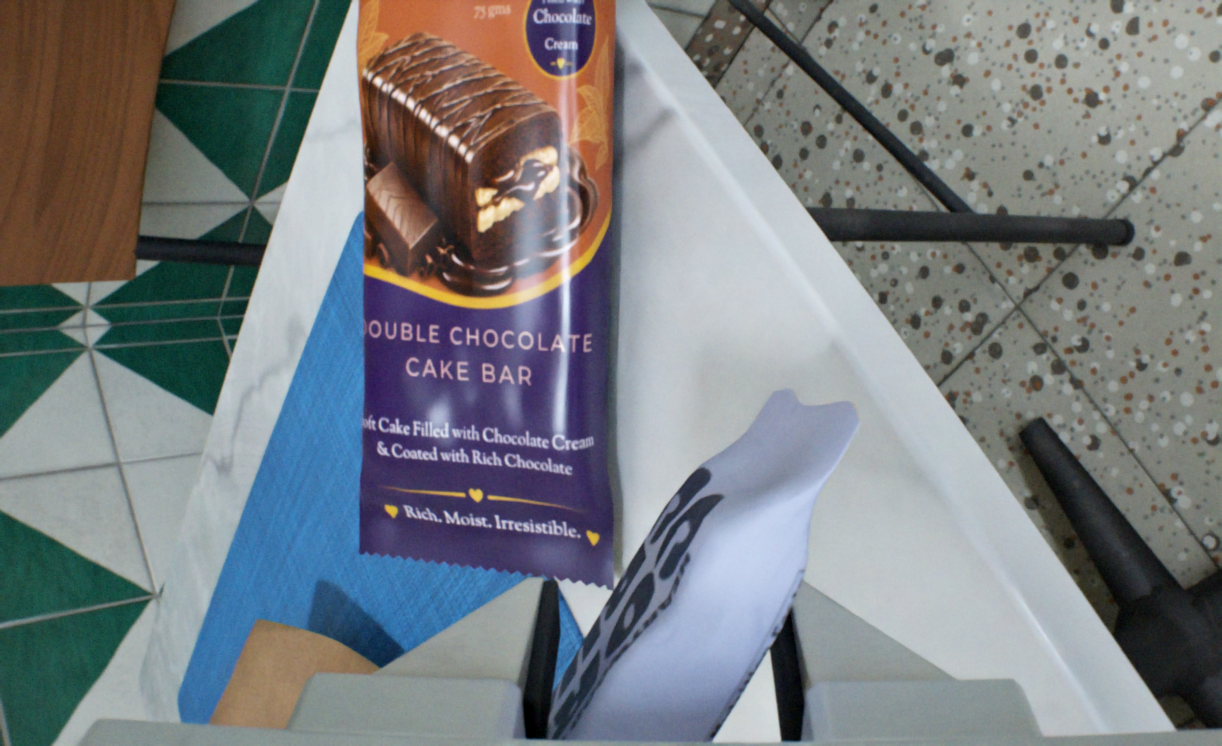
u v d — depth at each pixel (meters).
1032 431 0.937
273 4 0.861
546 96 0.241
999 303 0.981
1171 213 0.841
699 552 0.121
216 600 0.557
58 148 0.758
